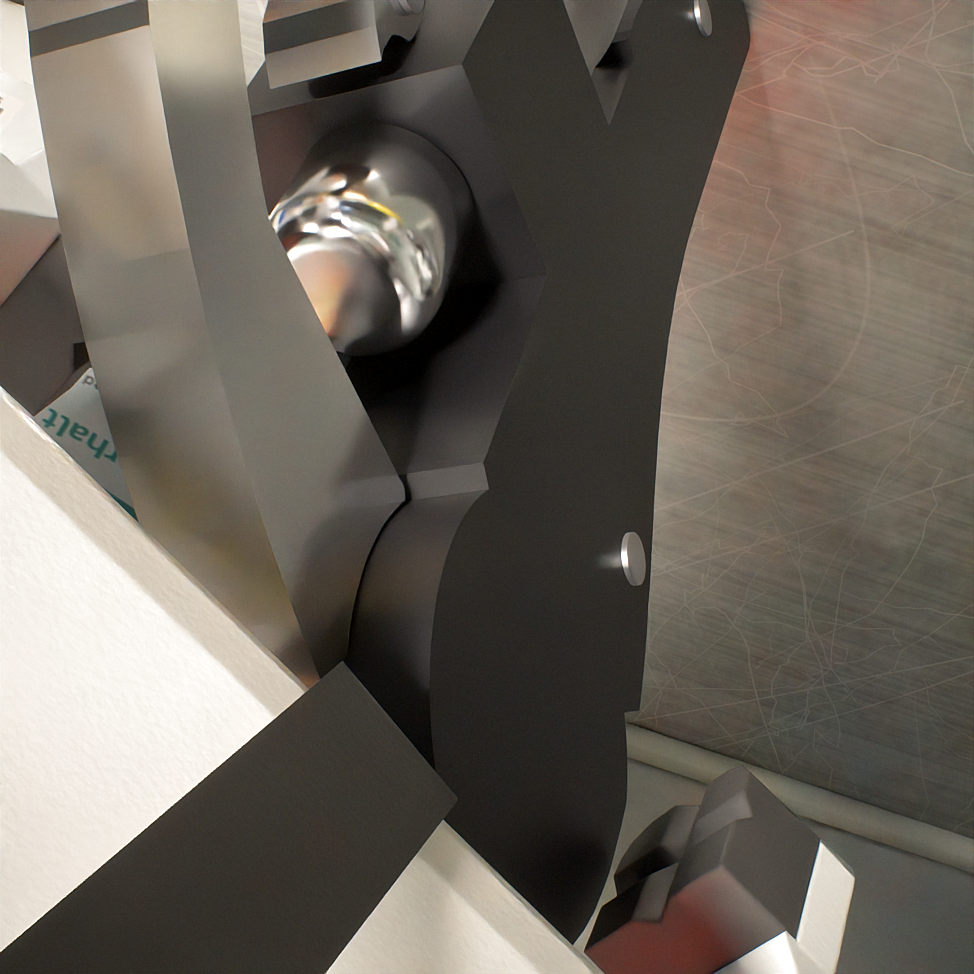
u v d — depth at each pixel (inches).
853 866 14.69
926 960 14.20
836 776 14.66
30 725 4.05
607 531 7.38
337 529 5.94
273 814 4.13
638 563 7.59
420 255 6.52
